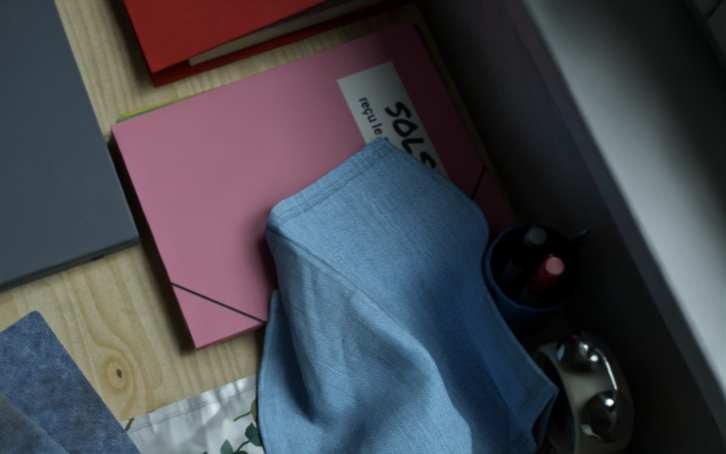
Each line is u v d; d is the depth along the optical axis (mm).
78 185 875
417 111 891
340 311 782
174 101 908
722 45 648
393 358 775
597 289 810
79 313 864
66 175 878
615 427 704
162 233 857
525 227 779
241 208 863
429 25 984
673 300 643
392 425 755
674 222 657
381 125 887
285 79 903
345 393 804
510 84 844
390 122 888
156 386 842
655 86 689
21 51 918
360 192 864
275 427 826
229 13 910
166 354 851
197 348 825
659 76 691
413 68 905
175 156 880
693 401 717
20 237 860
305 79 902
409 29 917
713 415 640
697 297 640
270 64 939
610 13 707
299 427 826
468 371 840
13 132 892
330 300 785
